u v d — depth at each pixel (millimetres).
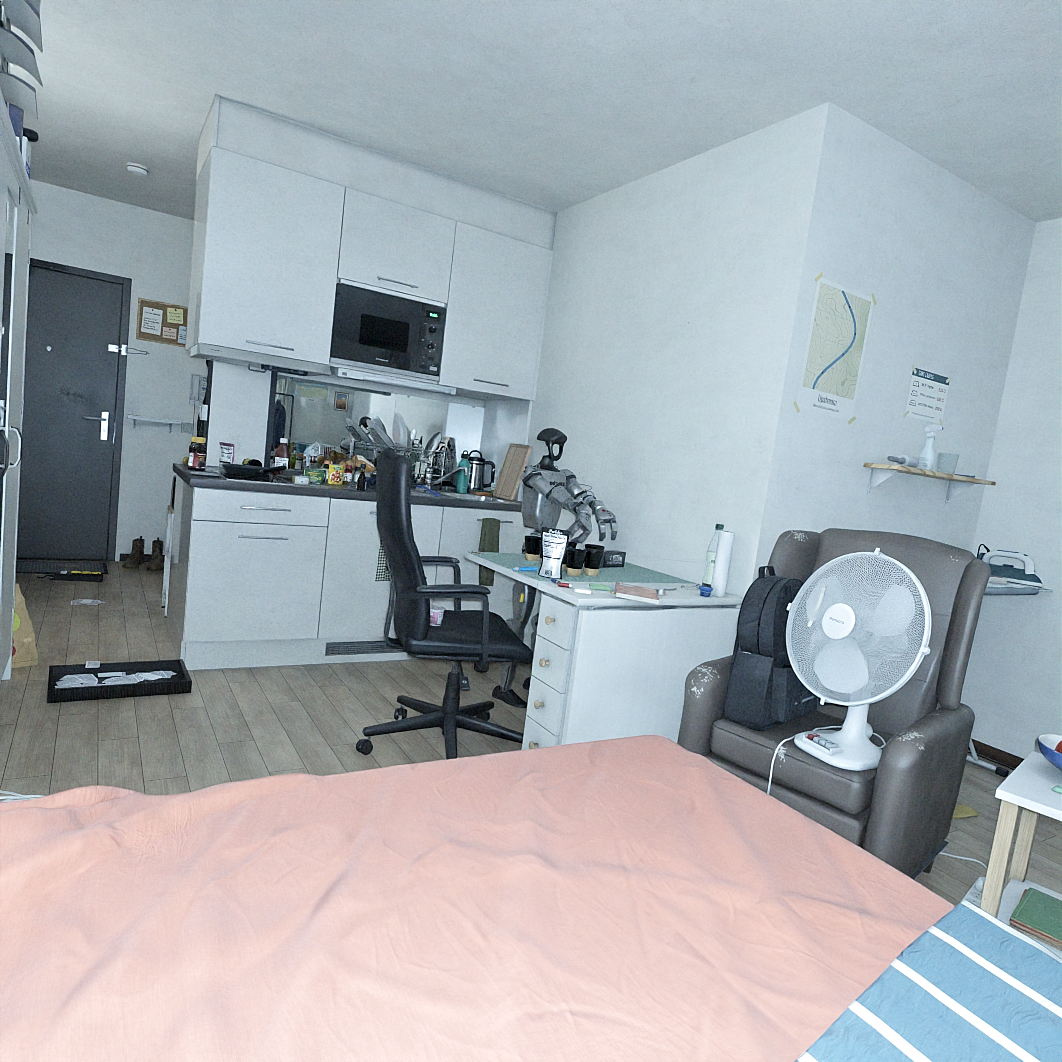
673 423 3219
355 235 3563
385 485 2488
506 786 1250
